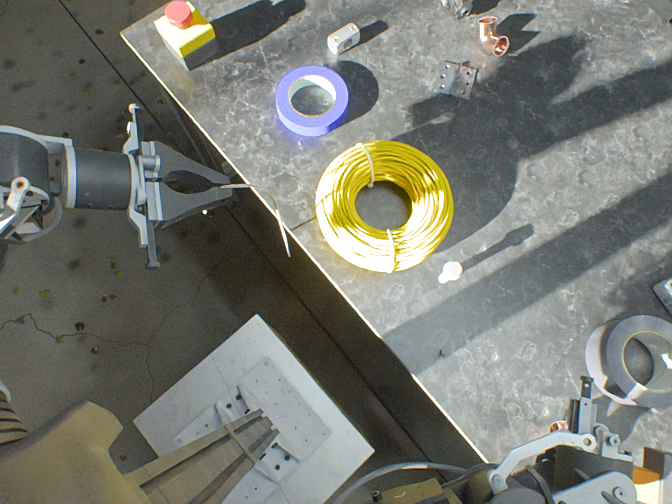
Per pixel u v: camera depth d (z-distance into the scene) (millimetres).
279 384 850
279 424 831
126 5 1683
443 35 759
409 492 363
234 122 705
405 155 627
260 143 695
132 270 1400
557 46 757
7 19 1655
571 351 615
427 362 607
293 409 838
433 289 636
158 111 1560
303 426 830
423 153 696
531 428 586
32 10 1669
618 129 714
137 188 403
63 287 1381
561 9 778
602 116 720
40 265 1399
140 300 1374
